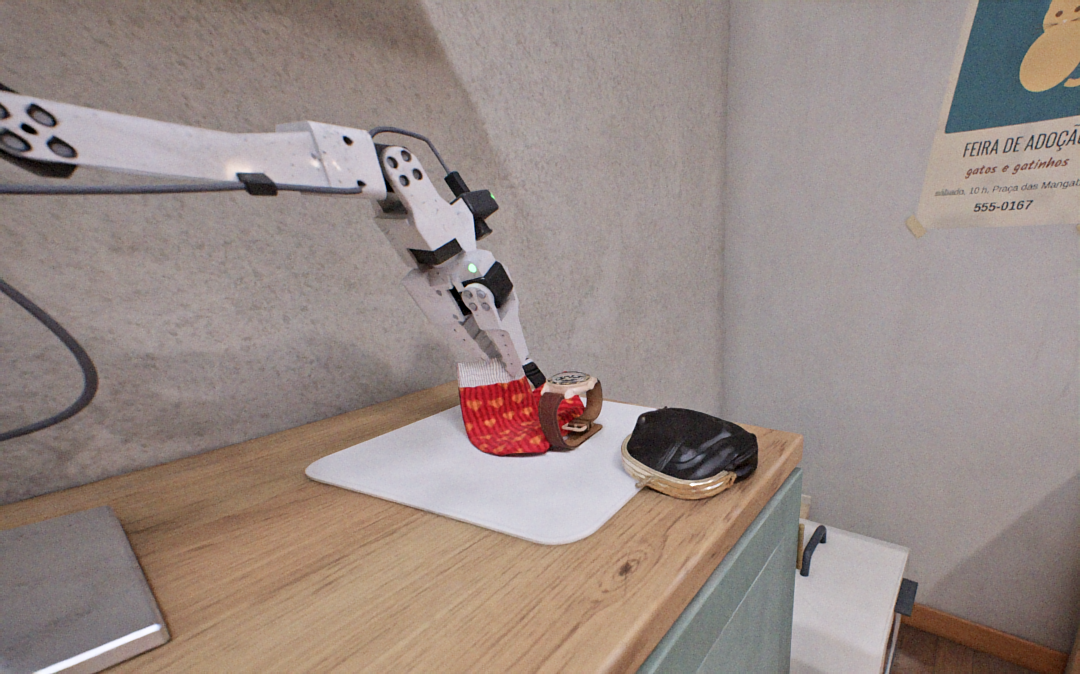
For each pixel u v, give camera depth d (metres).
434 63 0.571
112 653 0.251
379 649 0.247
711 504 0.351
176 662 0.251
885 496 1.234
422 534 0.331
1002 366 1.021
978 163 0.935
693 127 1.009
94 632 0.257
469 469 0.406
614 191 0.841
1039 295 0.957
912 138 0.968
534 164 0.696
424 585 0.286
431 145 0.415
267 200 0.470
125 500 0.389
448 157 0.595
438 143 0.583
